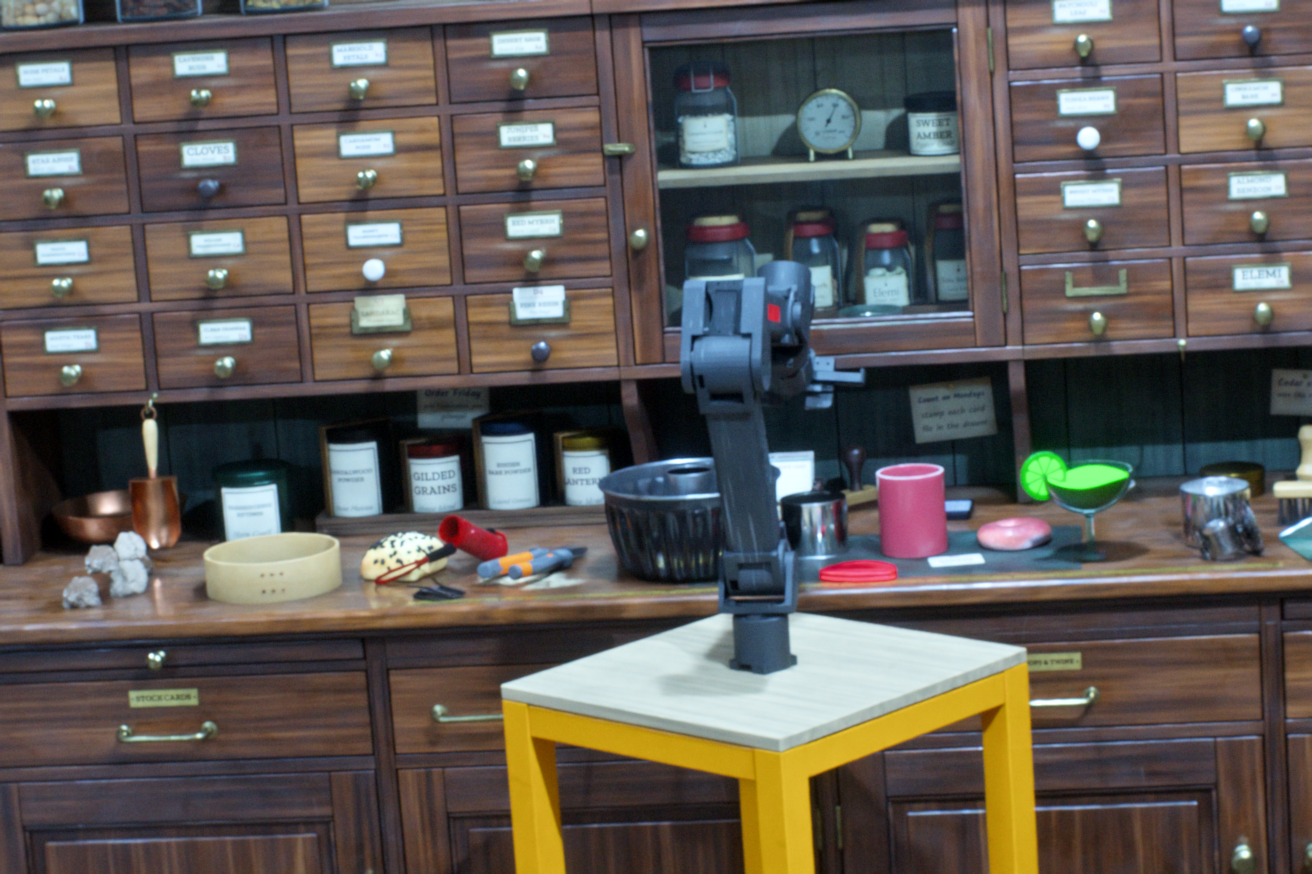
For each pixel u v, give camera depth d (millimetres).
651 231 4545
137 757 4434
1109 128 4459
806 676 3930
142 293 4631
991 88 4478
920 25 4464
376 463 4748
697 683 3934
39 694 4432
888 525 4408
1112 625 4271
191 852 4454
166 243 4615
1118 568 4278
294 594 4418
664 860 4390
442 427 4846
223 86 4569
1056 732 4303
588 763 4373
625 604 4304
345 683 4387
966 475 4782
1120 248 4486
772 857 3743
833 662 3980
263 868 4448
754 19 4481
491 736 4380
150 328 4639
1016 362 4530
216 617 4365
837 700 3827
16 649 4410
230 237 4604
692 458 4818
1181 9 4422
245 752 4417
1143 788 4308
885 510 4408
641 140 4524
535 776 3981
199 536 4813
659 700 3877
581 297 4570
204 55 4563
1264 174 4447
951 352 4533
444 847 4413
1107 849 4327
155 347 4649
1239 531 4288
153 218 4611
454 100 4540
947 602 4261
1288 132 4436
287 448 4875
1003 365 4749
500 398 4831
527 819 3996
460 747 4386
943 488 4413
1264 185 4451
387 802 4407
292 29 4531
